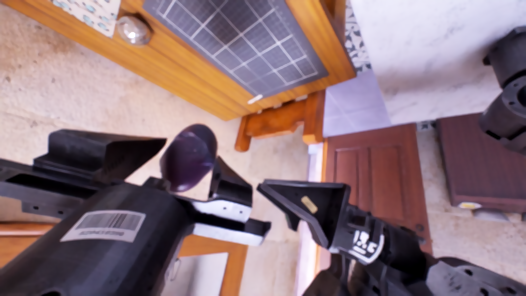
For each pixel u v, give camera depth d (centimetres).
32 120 36.2
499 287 14.6
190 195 58.4
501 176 106.2
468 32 22.6
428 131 171.9
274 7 25.8
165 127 55.0
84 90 42.4
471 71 27.7
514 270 113.2
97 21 33.9
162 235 8.3
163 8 28.9
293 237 98.1
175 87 52.0
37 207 10.3
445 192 147.8
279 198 16.8
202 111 65.1
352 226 14.6
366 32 24.8
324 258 171.8
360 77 123.3
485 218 126.4
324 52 32.0
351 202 174.8
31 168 9.9
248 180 78.2
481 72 27.6
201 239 57.4
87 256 6.0
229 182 12.8
